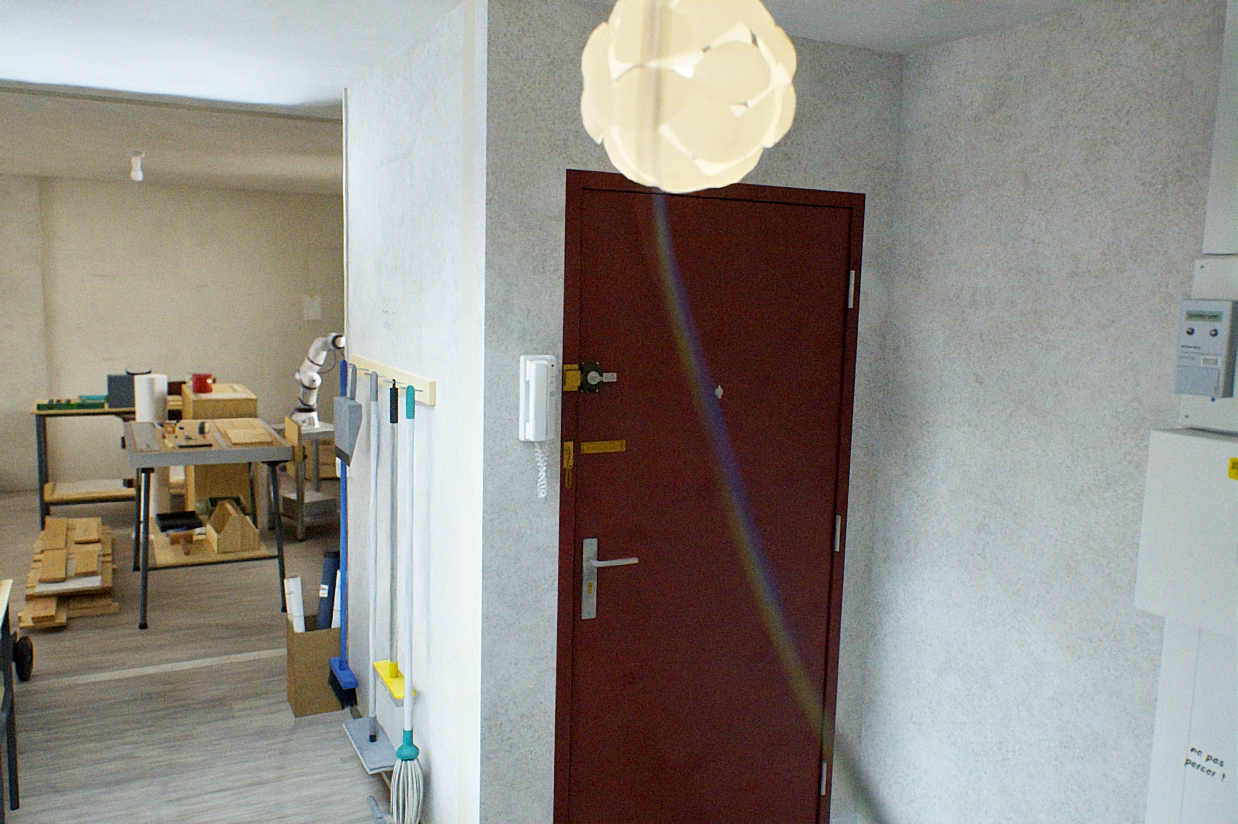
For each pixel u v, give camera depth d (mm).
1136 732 2386
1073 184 2489
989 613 2774
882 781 3187
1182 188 2239
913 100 2966
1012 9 2488
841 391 3056
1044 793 2630
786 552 3038
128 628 5059
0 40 3140
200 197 8458
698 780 2995
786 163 2855
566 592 2701
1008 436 2695
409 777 3003
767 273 2879
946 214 2866
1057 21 2514
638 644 2838
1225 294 2076
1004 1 2422
